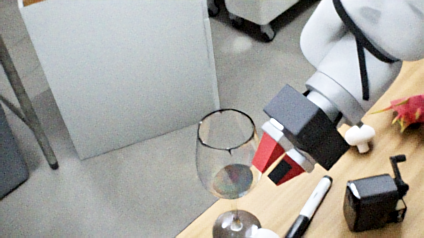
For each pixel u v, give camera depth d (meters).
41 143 1.991
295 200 0.787
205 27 1.912
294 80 2.377
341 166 0.825
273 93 2.326
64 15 1.683
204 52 1.992
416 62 0.993
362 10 0.501
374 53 0.538
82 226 1.899
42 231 1.897
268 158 0.574
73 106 1.943
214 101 2.182
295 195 0.794
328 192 0.791
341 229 0.741
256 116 2.231
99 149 2.135
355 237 0.728
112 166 2.103
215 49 2.606
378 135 0.865
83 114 1.985
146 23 1.816
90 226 1.896
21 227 1.918
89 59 1.831
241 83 2.397
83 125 2.021
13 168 1.988
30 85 2.550
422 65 0.985
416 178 0.791
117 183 2.035
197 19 1.880
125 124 2.094
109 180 2.050
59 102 1.908
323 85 0.572
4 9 3.149
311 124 0.551
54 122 2.331
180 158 2.099
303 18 2.734
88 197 1.997
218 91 2.372
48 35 1.710
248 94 2.338
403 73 0.973
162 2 1.782
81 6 1.683
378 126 0.880
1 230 1.915
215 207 0.793
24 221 1.938
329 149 0.592
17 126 2.337
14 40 2.870
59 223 1.918
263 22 2.472
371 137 0.820
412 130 0.865
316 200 0.764
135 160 2.115
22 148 2.229
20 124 2.345
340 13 0.522
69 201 1.991
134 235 1.850
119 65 1.894
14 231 1.907
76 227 1.898
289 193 0.798
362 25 0.516
